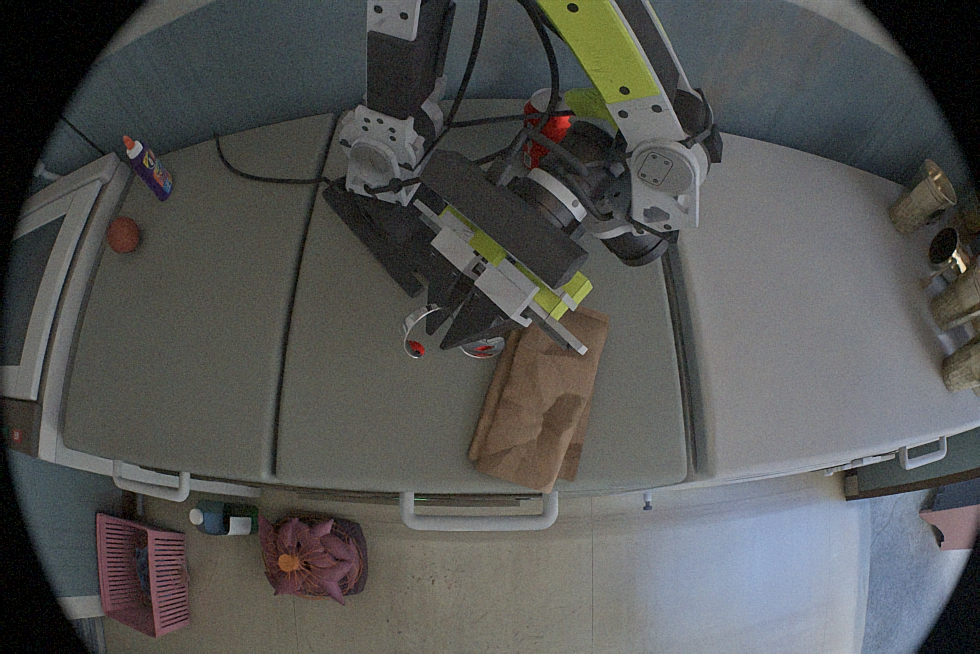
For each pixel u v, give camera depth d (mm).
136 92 493
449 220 367
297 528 1073
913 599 1078
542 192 330
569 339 332
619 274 510
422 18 237
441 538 1235
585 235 526
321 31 504
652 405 464
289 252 520
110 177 553
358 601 1168
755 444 478
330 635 1127
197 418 453
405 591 1183
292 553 1018
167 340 483
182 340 483
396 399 464
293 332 487
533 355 451
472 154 565
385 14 227
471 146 570
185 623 1060
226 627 1106
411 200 457
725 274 547
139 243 535
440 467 444
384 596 1176
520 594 1186
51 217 512
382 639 1132
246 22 448
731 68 562
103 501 1040
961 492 981
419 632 1144
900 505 1219
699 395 513
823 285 547
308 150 575
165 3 350
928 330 531
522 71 621
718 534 1230
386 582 1190
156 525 1198
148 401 457
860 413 488
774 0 406
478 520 447
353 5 469
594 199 346
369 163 387
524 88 657
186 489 448
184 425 450
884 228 593
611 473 442
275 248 522
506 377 456
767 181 604
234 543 1203
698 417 514
